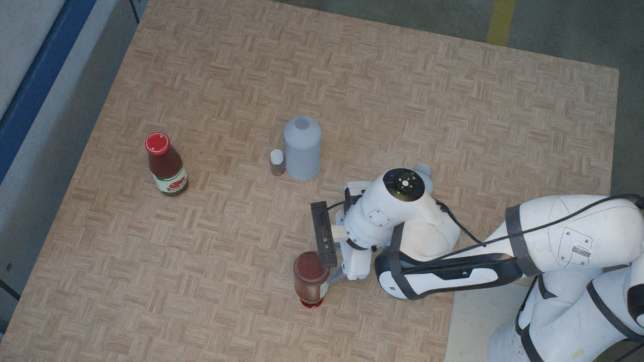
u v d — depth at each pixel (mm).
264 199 1829
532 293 1425
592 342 1246
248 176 1857
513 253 1091
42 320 1693
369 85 1977
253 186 1845
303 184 1848
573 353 1262
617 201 1034
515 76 1992
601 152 1891
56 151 2005
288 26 2062
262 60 2012
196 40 2040
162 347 1667
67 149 2066
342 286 1731
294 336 1679
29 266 2018
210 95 1962
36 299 1715
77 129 2096
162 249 1770
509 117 1935
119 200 1826
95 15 2030
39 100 1805
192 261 1757
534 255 1089
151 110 1940
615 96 1965
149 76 1987
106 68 2182
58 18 1825
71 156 2101
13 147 1741
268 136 1908
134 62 2007
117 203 1823
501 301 1707
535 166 1872
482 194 1837
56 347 1666
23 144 1826
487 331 1676
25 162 1857
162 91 1967
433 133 1913
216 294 1722
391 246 1226
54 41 1804
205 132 1912
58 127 1982
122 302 1712
